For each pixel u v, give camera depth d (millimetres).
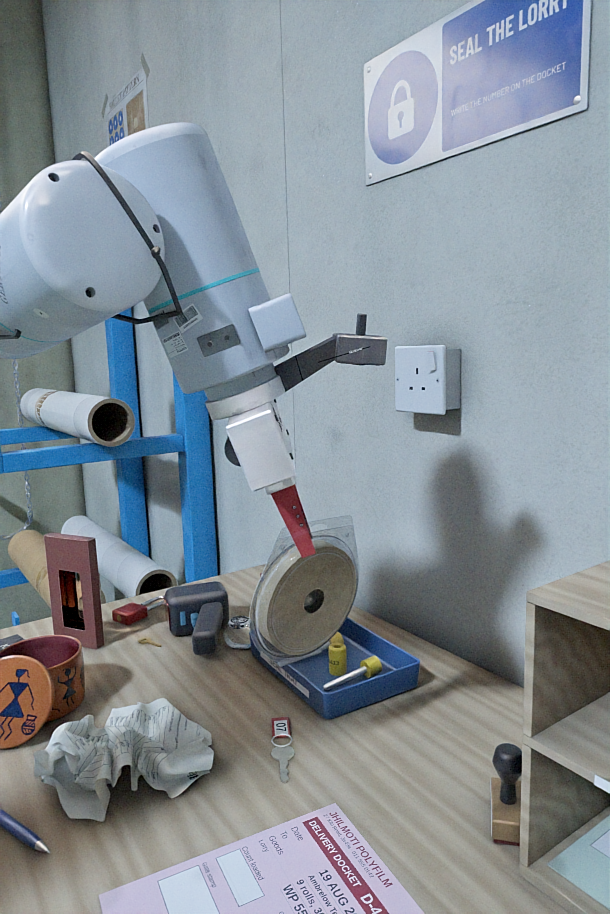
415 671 775
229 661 865
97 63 1726
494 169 736
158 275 454
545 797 499
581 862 499
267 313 490
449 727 701
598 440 670
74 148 1970
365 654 865
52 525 2287
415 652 875
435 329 839
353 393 994
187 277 479
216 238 482
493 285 756
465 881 499
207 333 493
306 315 1072
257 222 1163
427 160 813
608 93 620
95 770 597
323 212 1003
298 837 548
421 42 798
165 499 1690
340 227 973
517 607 782
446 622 886
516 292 731
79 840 553
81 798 599
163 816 579
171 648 909
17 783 630
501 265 744
